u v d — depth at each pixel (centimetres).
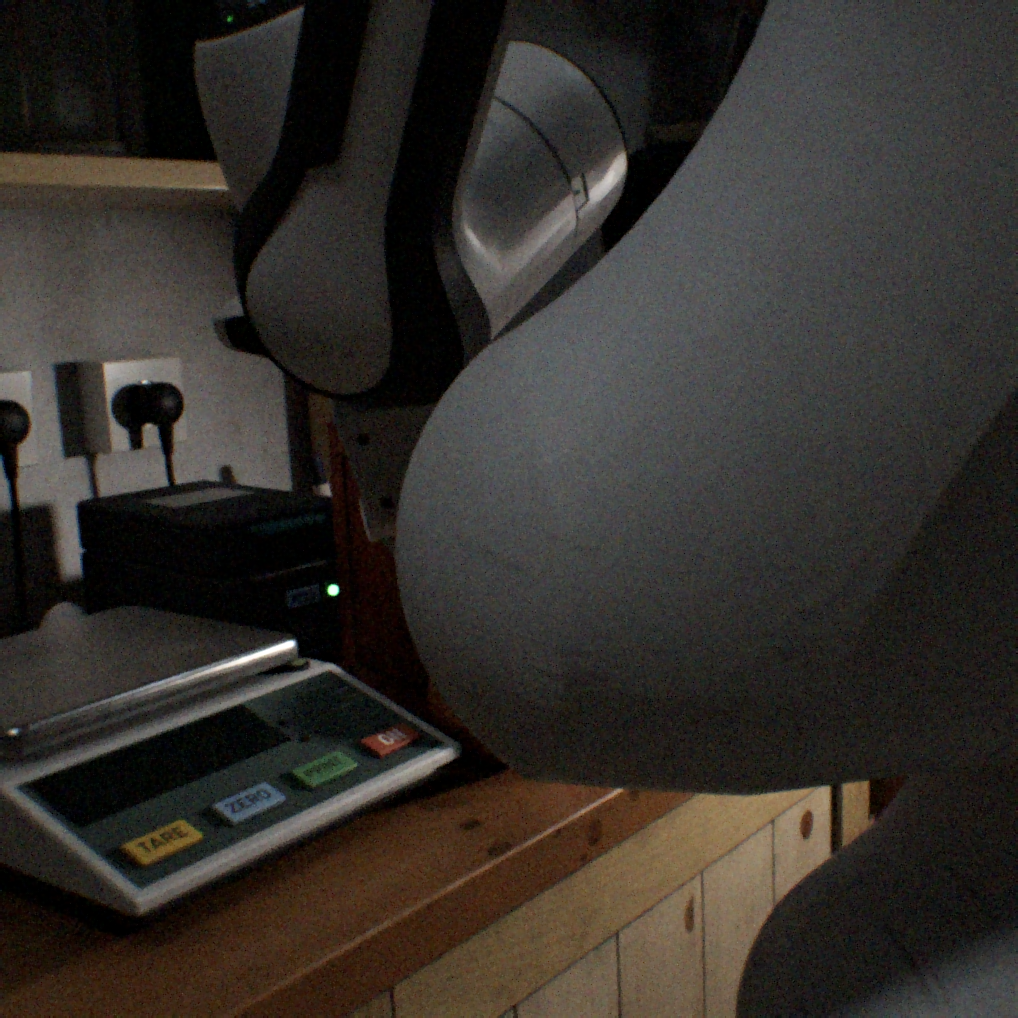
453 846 69.8
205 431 128.1
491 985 70.0
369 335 45.9
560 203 50.7
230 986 56.9
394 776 72.2
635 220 152.0
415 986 65.2
